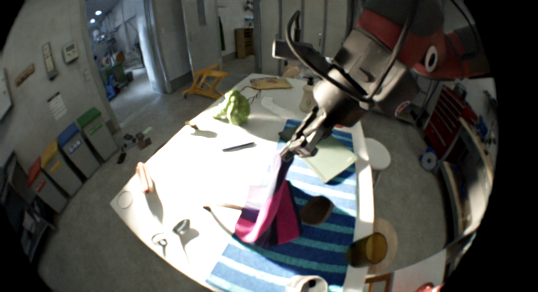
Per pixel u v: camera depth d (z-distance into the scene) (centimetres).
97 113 125.9
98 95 154.6
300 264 24.9
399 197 90.2
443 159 75.8
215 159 53.1
